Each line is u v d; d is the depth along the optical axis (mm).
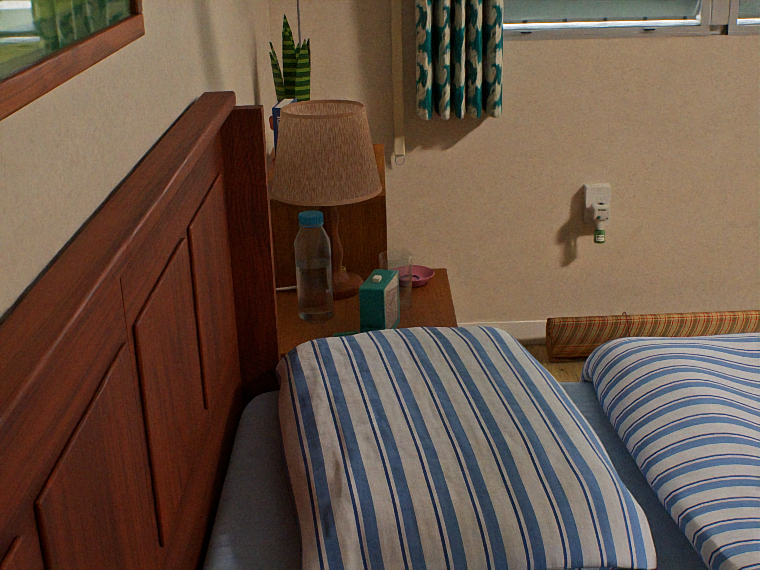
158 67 1440
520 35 2970
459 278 3224
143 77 1346
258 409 1756
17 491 729
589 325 3105
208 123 1476
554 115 3045
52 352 742
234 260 1796
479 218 3156
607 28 2964
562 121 3052
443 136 3066
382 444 1381
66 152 1007
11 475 719
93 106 1106
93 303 850
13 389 676
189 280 1375
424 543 1239
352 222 2339
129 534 1016
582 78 3007
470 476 1318
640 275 3223
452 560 1222
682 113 3044
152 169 1229
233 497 1502
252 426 1701
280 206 2326
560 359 3162
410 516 1265
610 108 3038
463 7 2790
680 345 1716
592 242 3184
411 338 1712
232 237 1781
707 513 1295
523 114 3044
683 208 3147
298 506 1348
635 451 1496
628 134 3066
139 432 1072
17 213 866
